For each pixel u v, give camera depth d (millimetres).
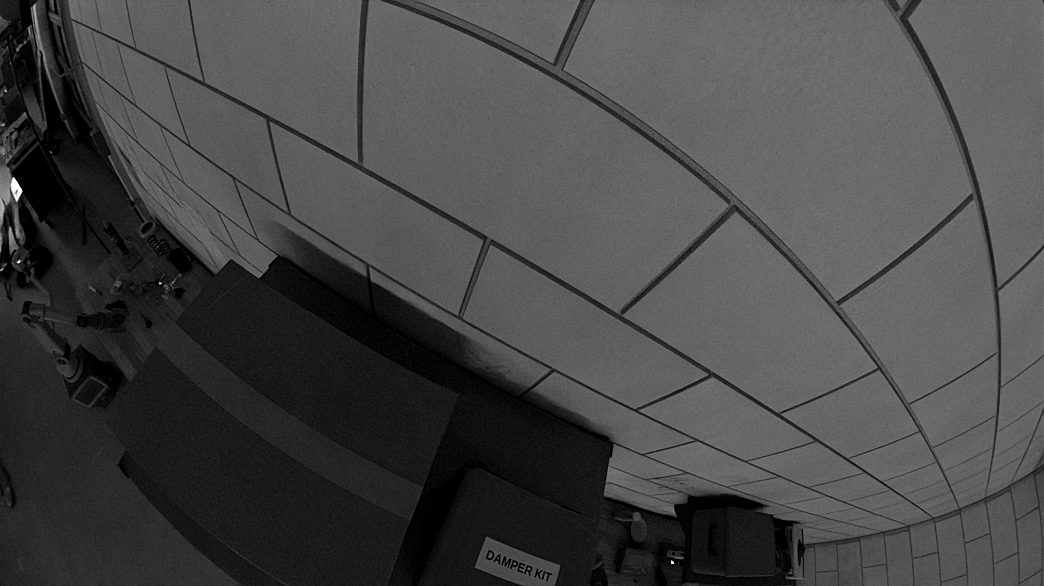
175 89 313
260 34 227
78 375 449
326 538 278
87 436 468
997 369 161
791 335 303
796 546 884
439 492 492
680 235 272
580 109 224
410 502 346
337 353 409
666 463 729
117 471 767
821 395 359
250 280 395
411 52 223
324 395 370
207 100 317
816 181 186
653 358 420
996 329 141
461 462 539
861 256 204
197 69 275
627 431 637
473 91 237
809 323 281
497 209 323
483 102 242
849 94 134
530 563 402
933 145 113
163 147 466
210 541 270
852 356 284
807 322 281
